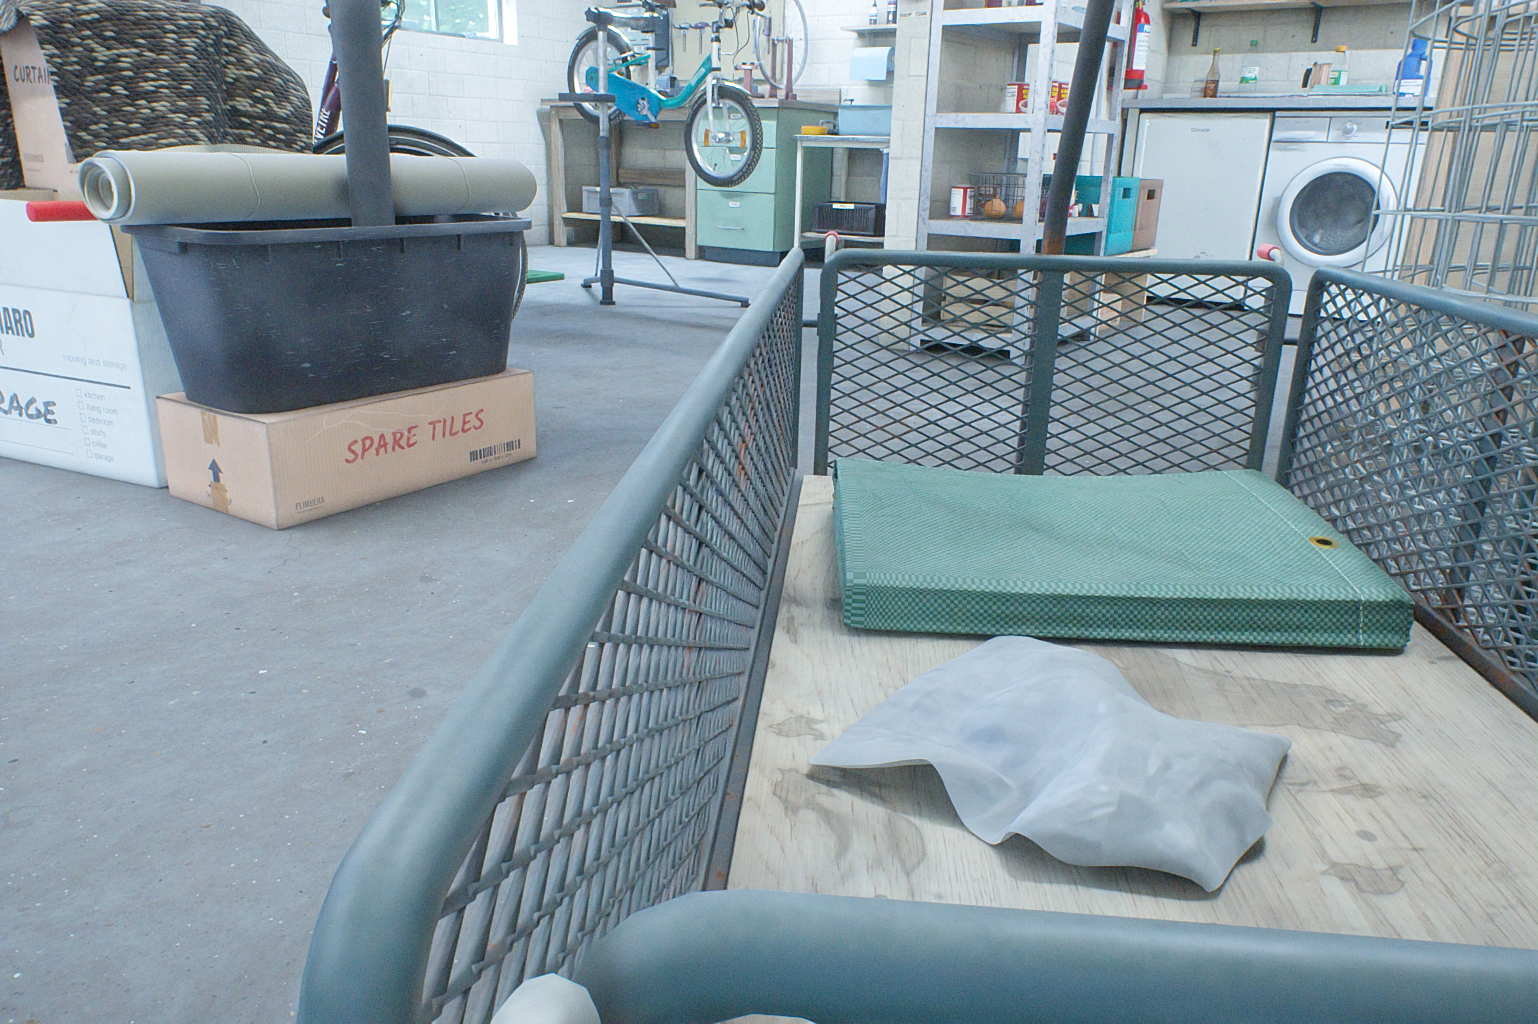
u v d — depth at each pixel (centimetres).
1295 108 478.6
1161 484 102.0
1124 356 386.2
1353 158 467.9
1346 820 60.0
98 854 106.3
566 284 538.3
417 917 15.6
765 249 636.6
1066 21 339.9
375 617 159.7
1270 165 485.1
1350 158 465.9
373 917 15.2
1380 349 97.5
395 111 626.3
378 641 152.2
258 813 113.2
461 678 142.4
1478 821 60.3
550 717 133.3
